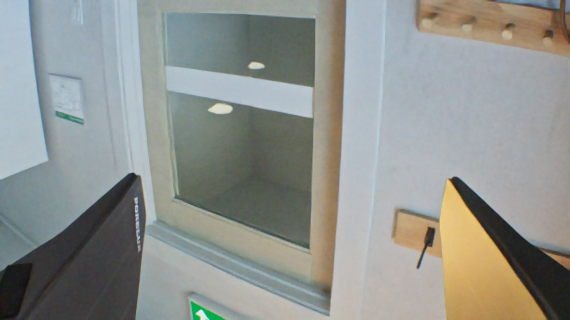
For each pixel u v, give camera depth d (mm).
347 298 1354
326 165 1363
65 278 67
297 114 1387
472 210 85
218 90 1541
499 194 1002
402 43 1033
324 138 1338
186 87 1626
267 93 1427
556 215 928
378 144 1147
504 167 976
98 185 2034
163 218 1933
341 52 1218
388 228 1213
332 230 1425
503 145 963
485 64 933
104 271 82
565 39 794
